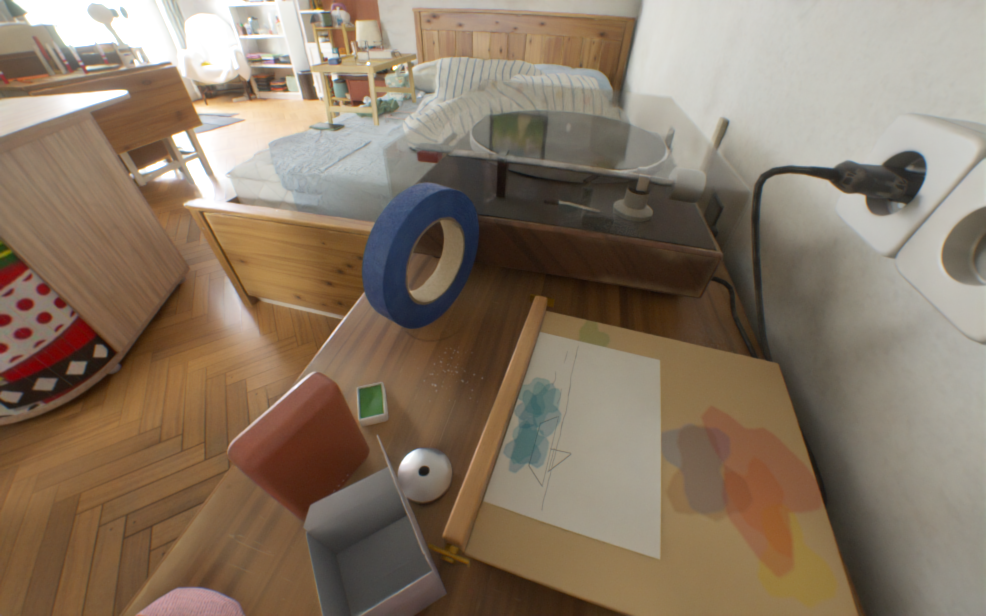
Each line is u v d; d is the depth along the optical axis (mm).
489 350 321
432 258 426
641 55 1630
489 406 278
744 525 193
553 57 2262
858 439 227
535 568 180
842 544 222
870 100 262
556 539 190
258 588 182
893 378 211
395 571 191
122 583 710
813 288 299
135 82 1829
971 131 159
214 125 3425
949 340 181
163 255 1370
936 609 161
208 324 1325
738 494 206
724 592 169
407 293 289
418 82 2010
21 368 891
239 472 229
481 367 307
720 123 545
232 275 1292
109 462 907
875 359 226
